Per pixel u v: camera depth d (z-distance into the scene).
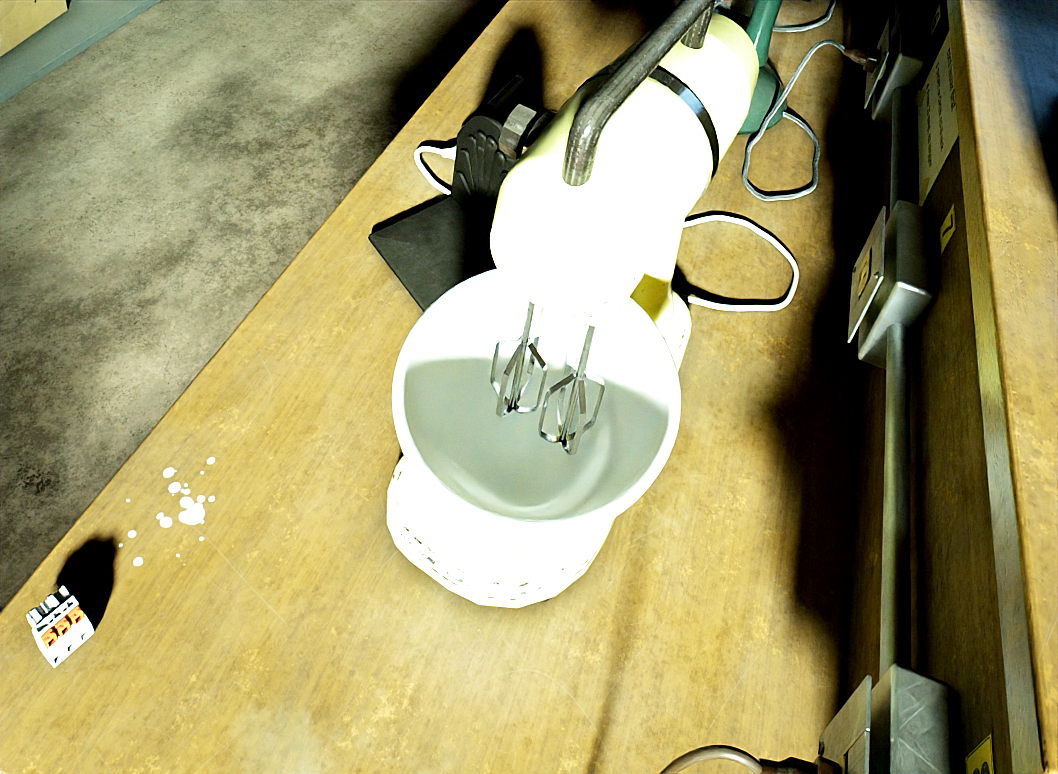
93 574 0.562
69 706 0.506
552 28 1.186
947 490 0.528
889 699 0.434
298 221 1.926
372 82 2.364
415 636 0.570
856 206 1.011
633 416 0.642
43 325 1.610
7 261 1.702
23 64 2.015
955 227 0.673
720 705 0.573
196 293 1.729
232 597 0.567
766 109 1.090
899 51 0.960
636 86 0.482
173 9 2.448
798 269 0.910
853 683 0.584
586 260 0.458
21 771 0.480
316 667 0.545
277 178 2.016
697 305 0.843
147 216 1.856
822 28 1.336
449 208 0.868
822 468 0.728
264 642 0.551
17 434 1.446
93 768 0.487
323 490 0.633
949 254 0.667
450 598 0.592
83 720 0.502
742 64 0.612
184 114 2.123
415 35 2.578
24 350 1.564
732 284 0.874
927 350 0.648
